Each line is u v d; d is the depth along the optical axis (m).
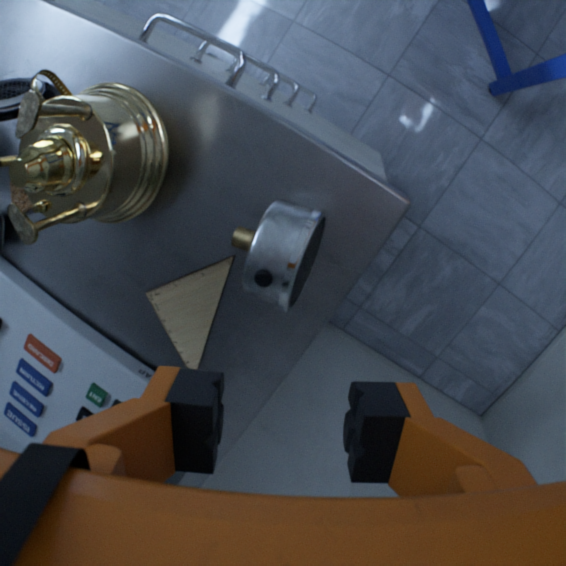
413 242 1.186
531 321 1.197
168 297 0.321
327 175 0.270
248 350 0.328
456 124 1.049
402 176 1.127
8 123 0.297
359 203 0.273
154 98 0.271
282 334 0.317
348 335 1.315
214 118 0.269
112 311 0.341
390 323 1.287
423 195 1.134
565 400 1.002
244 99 0.262
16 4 0.258
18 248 0.339
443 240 1.167
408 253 1.200
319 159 0.267
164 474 0.078
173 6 1.056
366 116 1.088
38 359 0.333
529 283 1.159
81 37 0.262
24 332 0.334
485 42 0.855
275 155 0.271
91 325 0.351
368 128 1.099
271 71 0.483
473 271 1.181
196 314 0.321
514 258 1.143
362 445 0.081
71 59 0.269
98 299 0.339
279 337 0.319
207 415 0.078
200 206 0.293
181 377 0.086
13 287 0.328
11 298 0.330
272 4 1.016
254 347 0.326
